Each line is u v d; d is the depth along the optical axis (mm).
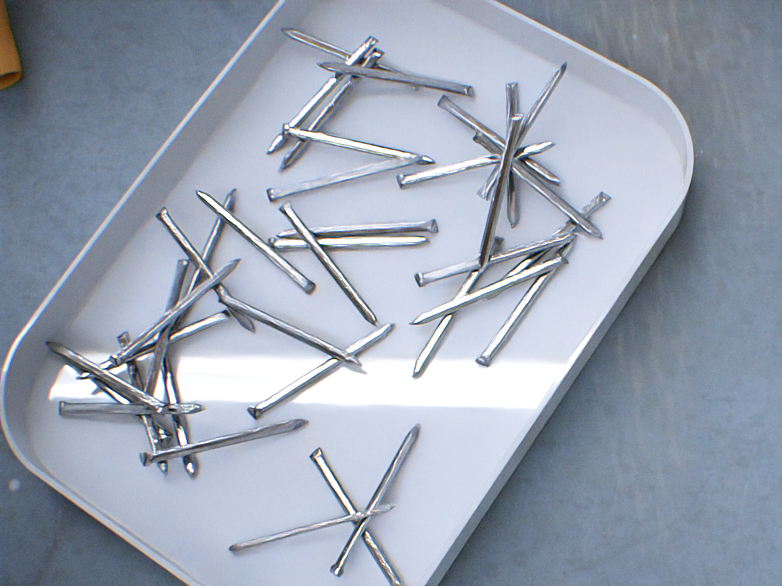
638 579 396
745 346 415
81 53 457
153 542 399
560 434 409
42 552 406
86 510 386
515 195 423
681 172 425
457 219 424
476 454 402
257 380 412
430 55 442
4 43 438
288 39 446
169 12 460
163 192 430
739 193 430
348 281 417
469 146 432
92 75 454
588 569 397
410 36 445
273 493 401
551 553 399
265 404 407
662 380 413
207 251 421
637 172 426
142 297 422
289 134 429
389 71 433
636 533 400
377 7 449
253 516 400
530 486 405
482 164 423
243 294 420
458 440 404
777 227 426
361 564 394
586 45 448
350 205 427
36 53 458
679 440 407
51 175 443
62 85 453
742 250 424
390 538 396
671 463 405
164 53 455
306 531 392
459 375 410
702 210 428
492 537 401
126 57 455
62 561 405
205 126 431
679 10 450
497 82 438
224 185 432
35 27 461
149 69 453
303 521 399
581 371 415
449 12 446
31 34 460
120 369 415
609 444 408
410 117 436
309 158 433
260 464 404
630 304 420
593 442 408
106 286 423
